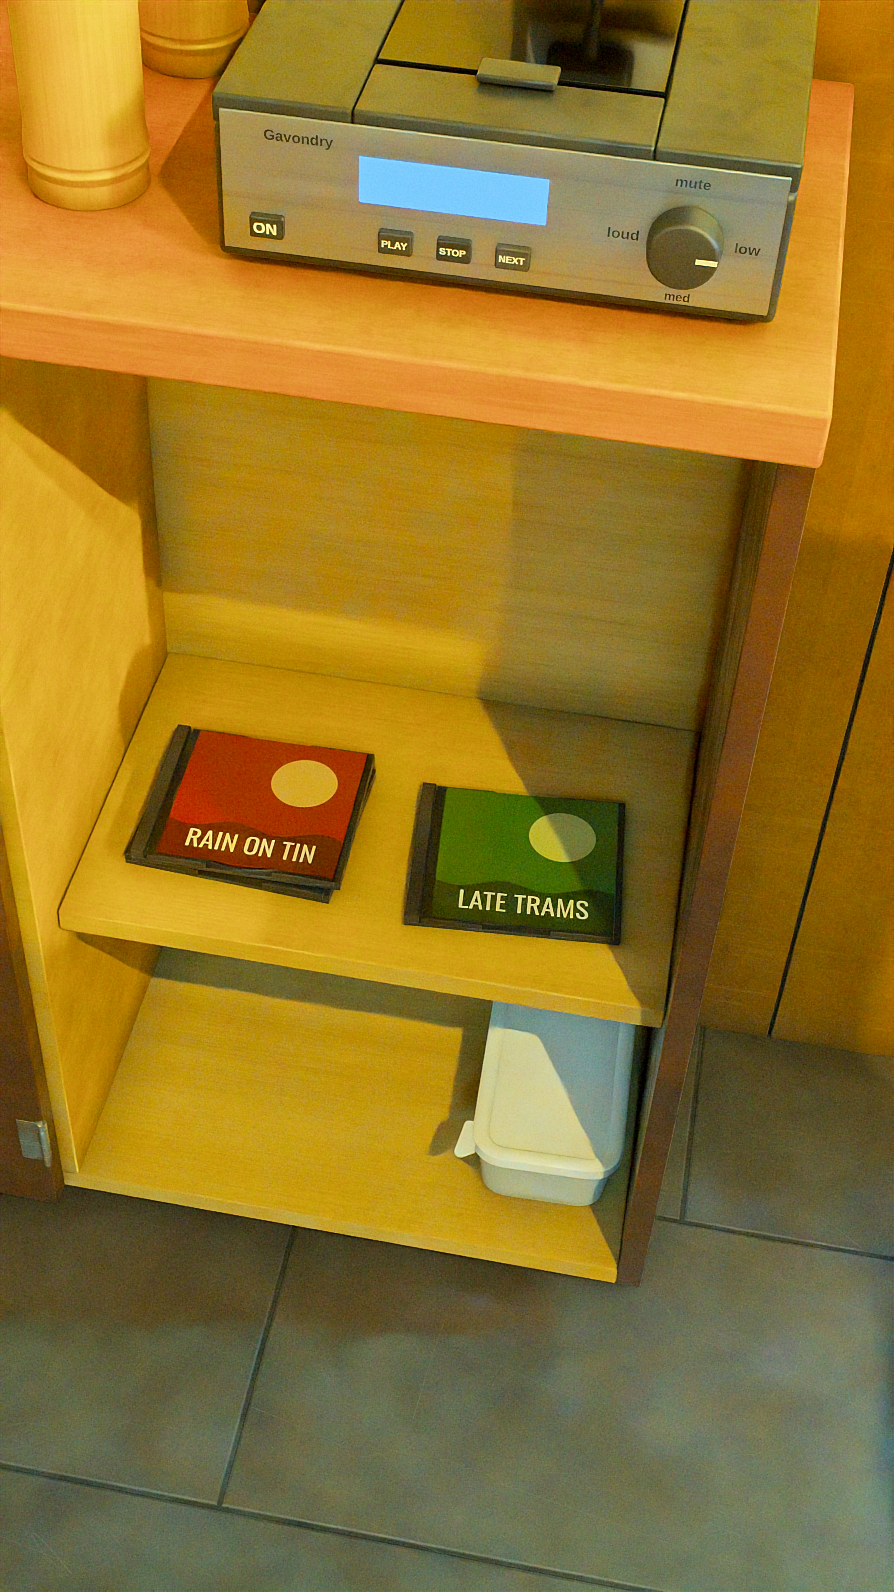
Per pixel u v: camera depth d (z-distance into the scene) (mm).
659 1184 1317
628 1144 1479
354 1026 1548
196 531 1374
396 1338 1465
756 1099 1634
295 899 1290
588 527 1310
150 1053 1521
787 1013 1653
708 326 892
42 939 1255
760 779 1469
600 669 1397
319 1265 1507
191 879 1299
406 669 1430
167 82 1042
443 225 875
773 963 1612
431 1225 1422
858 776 1449
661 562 1320
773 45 907
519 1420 1423
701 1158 1590
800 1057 1666
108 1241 1514
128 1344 1453
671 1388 1446
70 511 1174
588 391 860
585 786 1375
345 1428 1413
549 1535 1363
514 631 1386
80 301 886
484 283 894
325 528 1351
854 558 1311
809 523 1298
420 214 873
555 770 1386
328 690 1435
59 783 1239
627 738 1412
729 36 912
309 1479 1385
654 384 857
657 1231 1540
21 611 1113
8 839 1185
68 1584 1326
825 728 1422
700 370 866
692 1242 1534
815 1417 1434
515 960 1261
